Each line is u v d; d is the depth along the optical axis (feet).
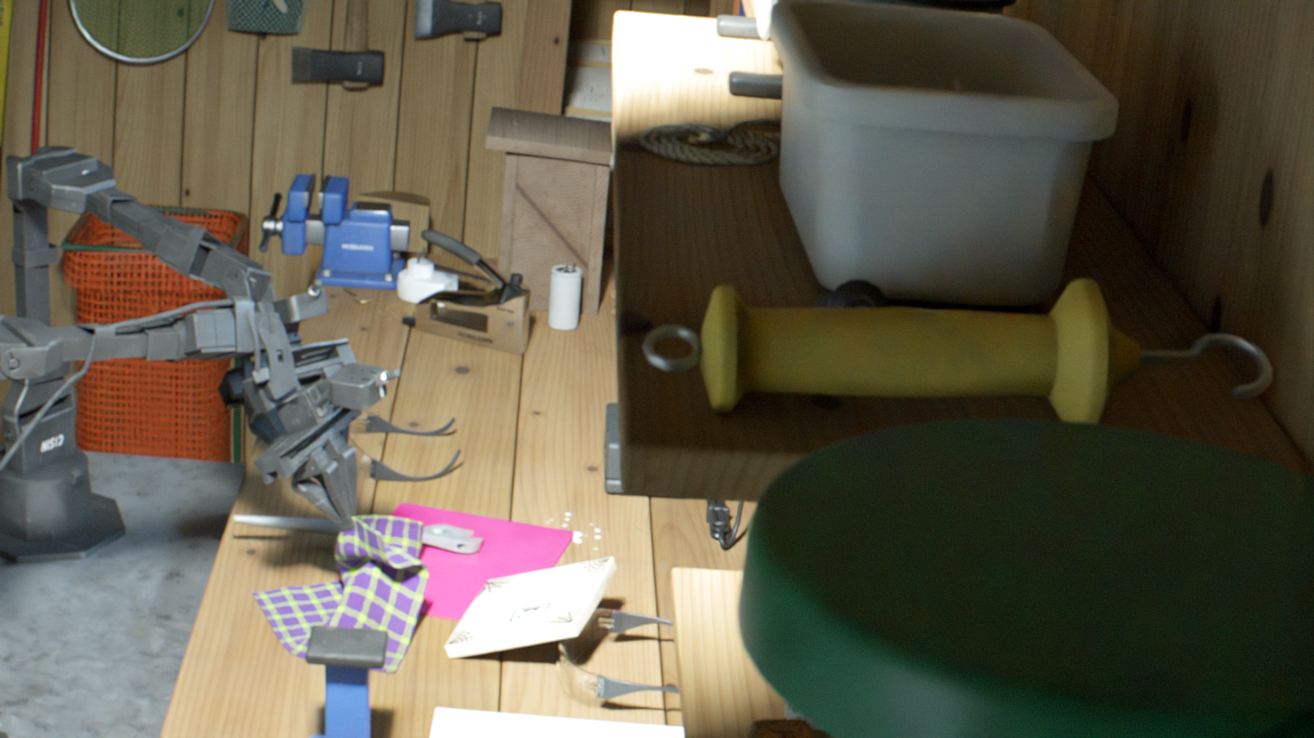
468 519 8.227
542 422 9.256
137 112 13.819
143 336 6.613
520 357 9.923
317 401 7.036
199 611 7.161
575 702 7.108
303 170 14.248
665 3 14.534
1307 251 3.148
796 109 3.572
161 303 14.127
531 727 6.898
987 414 3.034
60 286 14.028
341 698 6.377
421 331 10.008
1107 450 2.466
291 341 7.376
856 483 2.268
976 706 1.913
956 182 3.341
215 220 14.057
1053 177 3.379
